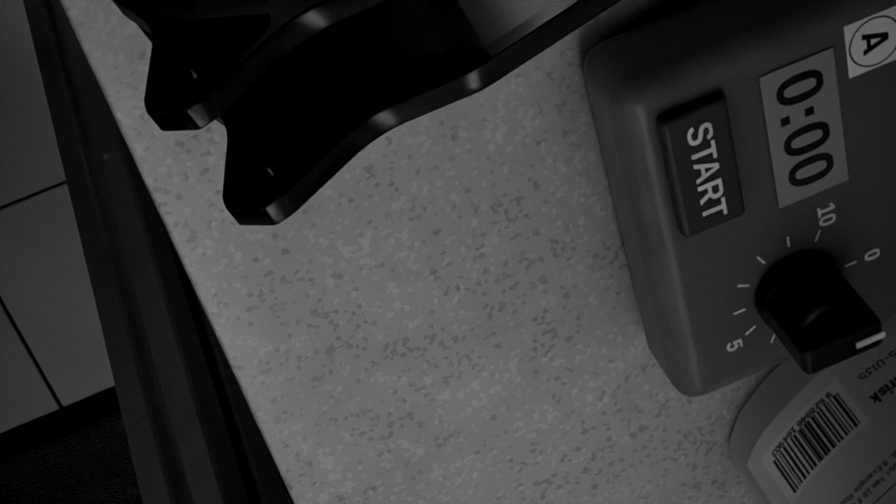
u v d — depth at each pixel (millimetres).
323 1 222
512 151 393
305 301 399
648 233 383
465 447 443
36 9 980
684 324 401
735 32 364
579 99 390
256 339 400
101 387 1538
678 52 363
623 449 463
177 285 743
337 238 391
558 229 411
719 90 363
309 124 241
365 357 414
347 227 390
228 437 665
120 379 716
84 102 874
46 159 1386
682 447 470
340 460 432
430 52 232
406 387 424
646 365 447
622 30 383
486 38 229
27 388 1512
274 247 387
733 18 367
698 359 409
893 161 391
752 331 409
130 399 703
